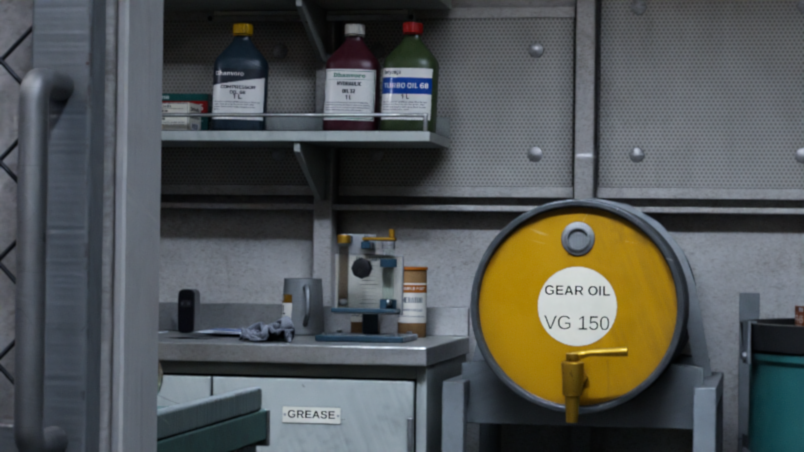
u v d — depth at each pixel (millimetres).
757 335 3620
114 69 1310
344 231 4345
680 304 3559
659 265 3582
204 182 4371
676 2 4197
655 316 3582
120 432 1305
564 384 3526
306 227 4360
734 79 4173
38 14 1269
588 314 3602
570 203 3596
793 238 4176
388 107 4084
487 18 4267
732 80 4174
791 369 3550
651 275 3584
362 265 3862
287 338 3790
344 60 4121
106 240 1307
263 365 3775
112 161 1309
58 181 1265
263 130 4056
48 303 1264
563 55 4237
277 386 3751
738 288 4194
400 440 3709
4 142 1320
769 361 3596
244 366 3782
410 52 4081
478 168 4265
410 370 3726
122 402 1306
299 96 4336
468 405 3731
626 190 4206
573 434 4180
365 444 3720
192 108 4140
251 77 4135
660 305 3580
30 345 1210
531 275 3622
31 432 1210
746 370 4059
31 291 1211
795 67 4152
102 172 1285
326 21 4274
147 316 1355
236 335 4023
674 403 3664
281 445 3748
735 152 4170
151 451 1367
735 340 4194
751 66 4167
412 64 4071
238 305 4275
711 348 4202
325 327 4241
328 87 4128
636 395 3571
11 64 1320
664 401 3667
